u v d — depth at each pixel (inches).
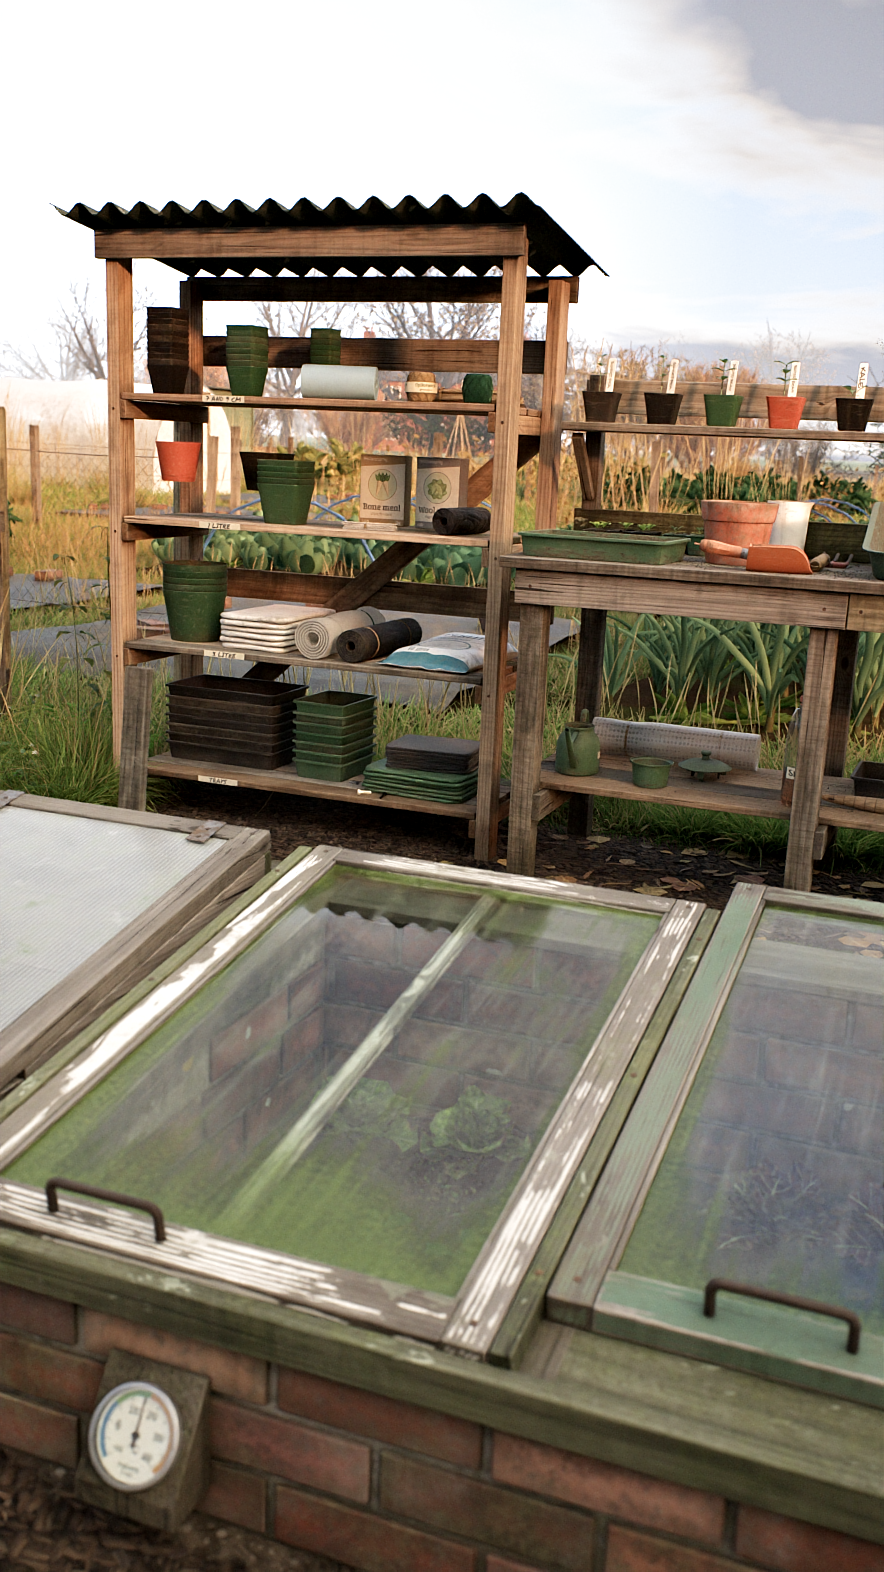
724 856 155.27
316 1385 53.31
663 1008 71.01
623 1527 49.72
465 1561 52.40
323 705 158.69
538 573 133.54
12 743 171.90
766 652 232.64
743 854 156.63
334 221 140.19
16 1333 58.83
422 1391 50.41
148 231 148.13
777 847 157.41
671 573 128.22
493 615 144.06
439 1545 52.69
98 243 150.56
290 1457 54.46
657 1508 48.85
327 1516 54.41
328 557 436.97
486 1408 49.54
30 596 342.55
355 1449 53.22
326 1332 51.39
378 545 432.44
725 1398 49.49
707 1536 48.37
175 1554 55.00
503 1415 49.36
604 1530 50.21
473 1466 51.46
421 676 148.60
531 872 142.60
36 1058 70.47
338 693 167.50
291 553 414.88
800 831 130.48
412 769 156.44
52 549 504.89
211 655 157.35
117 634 161.15
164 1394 54.76
